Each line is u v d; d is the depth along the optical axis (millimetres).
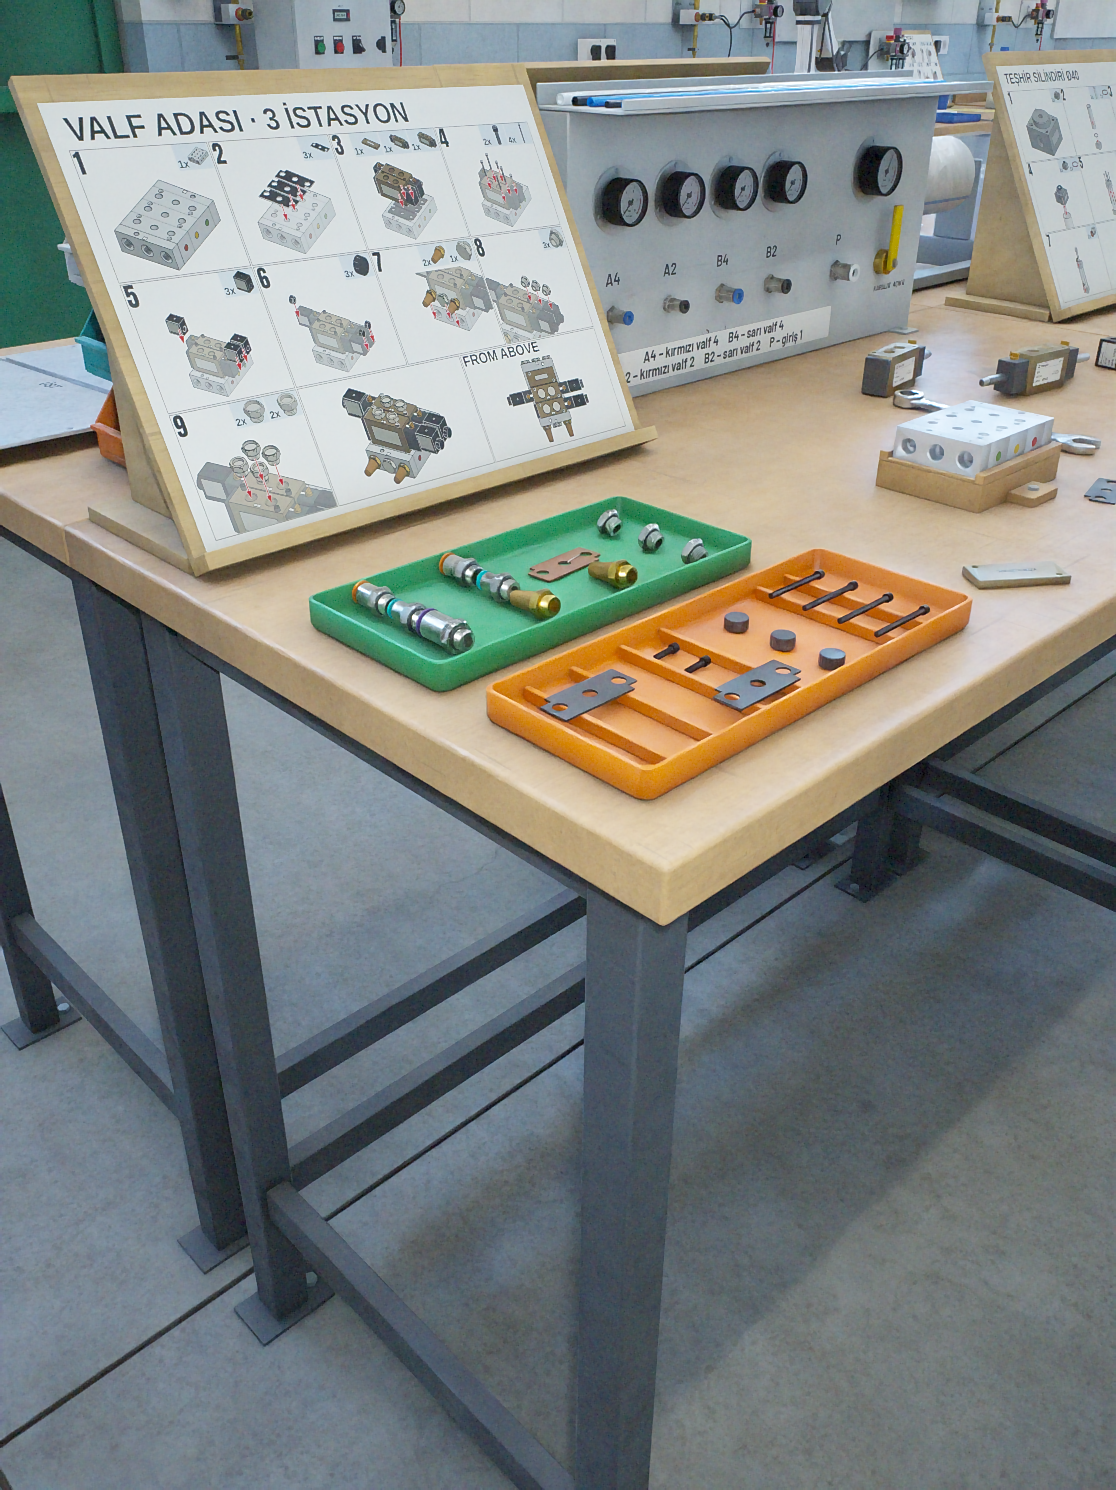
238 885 1074
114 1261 1403
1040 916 1950
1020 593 826
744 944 1888
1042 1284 1381
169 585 836
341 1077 1649
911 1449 1221
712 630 768
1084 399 1252
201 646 829
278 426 883
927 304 1671
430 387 966
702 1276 1389
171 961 1208
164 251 843
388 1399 1264
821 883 2023
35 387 1238
